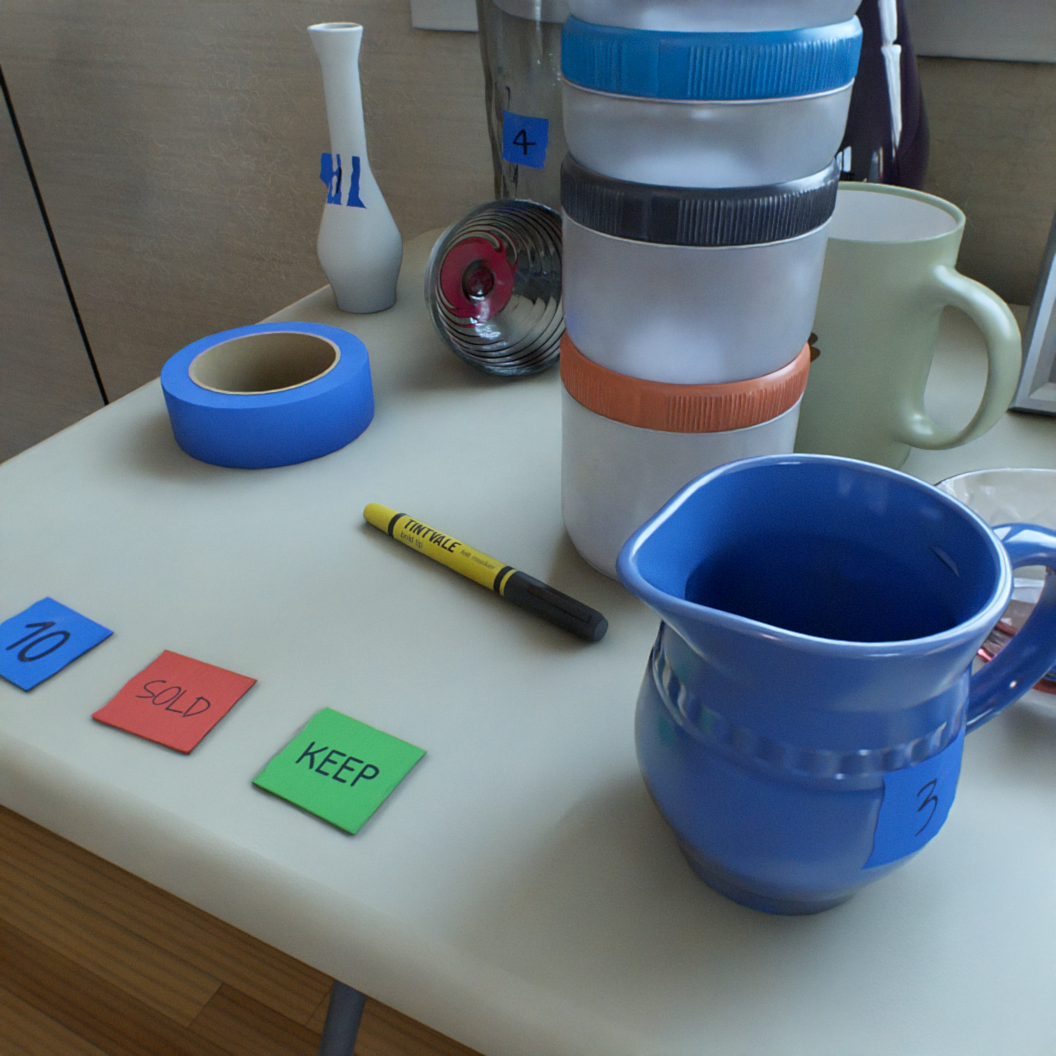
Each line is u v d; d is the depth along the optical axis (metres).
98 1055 0.968
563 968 0.265
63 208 1.088
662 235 0.312
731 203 0.302
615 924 0.276
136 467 0.496
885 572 0.273
